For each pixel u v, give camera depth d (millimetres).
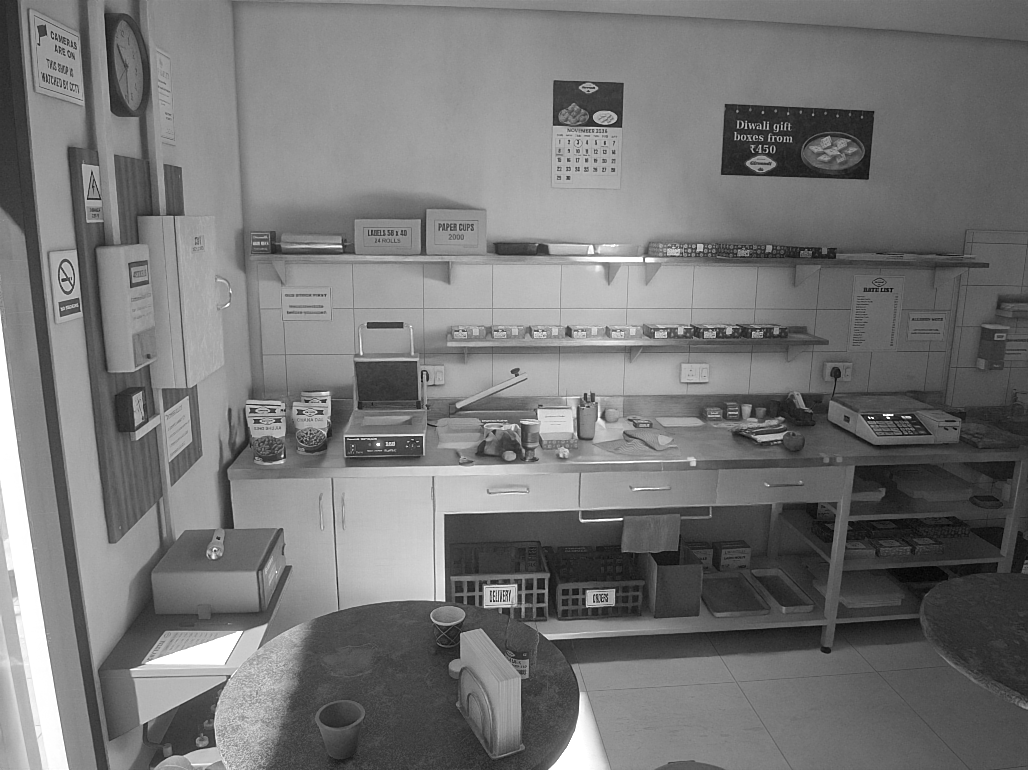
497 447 2869
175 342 2056
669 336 3257
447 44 3083
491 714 1087
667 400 3486
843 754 2532
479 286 3303
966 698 2828
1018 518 3109
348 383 3335
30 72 1469
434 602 1545
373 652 1361
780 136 3296
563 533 3596
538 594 3298
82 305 1709
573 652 3157
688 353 3463
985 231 3482
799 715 2744
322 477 2742
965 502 3169
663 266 3366
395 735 1139
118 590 1880
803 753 2541
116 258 1735
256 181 3121
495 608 3174
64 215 1622
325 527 2805
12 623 1734
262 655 1343
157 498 2113
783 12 3041
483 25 3081
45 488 1583
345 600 2875
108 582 1824
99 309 1756
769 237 3392
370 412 3124
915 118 3342
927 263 3219
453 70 3107
